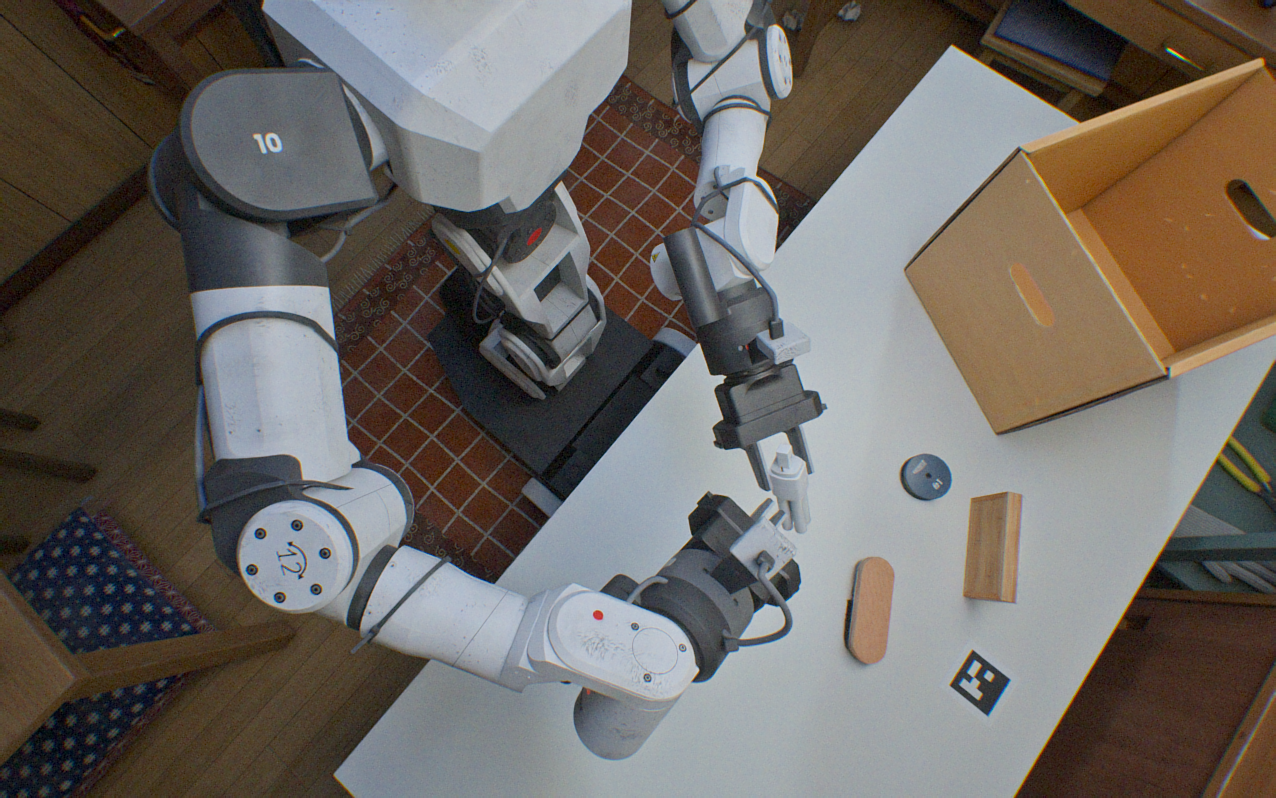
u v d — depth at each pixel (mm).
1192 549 1096
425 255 1939
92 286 1929
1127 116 783
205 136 394
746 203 632
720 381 1048
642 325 1874
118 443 1800
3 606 962
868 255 1106
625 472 1010
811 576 965
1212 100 841
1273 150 824
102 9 1546
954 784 890
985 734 906
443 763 903
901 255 1105
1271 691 844
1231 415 1026
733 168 675
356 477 500
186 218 428
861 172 1150
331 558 424
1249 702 879
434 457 1775
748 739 907
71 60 1634
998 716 912
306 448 452
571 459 1556
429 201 554
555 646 440
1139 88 1967
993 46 1618
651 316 1881
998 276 886
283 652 1650
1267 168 837
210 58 1904
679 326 1872
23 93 1600
